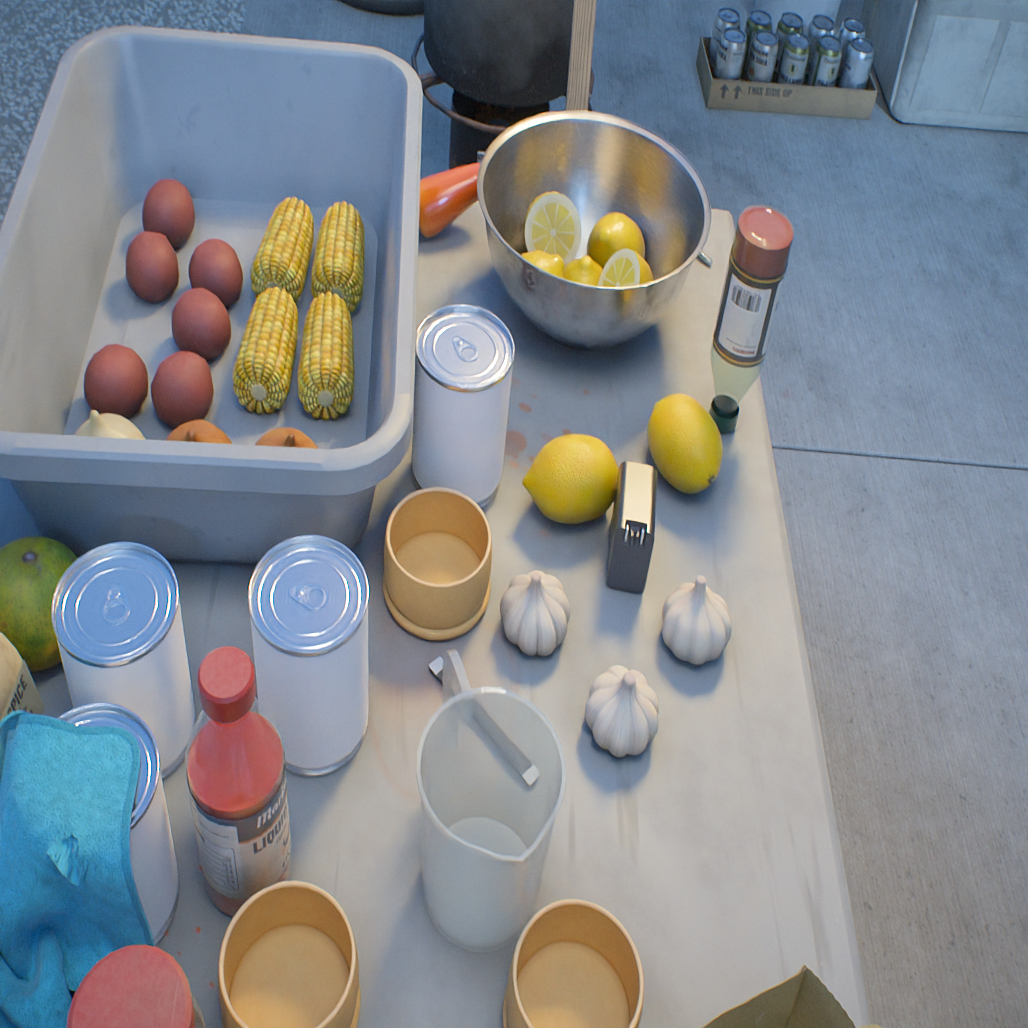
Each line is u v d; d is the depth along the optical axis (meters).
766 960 0.788
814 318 2.411
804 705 0.909
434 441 0.943
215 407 1.022
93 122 1.102
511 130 1.122
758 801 0.857
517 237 1.154
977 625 1.987
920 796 1.784
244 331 1.036
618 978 0.759
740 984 0.776
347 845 0.806
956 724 1.866
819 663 1.909
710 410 1.069
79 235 1.053
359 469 0.827
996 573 2.059
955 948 1.648
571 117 1.147
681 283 1.060
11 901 0.672
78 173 1.059
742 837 0.839
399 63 1.121
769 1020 0.719
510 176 1.137
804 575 2.013
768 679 0.920
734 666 0.924
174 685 0.784
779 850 0.836
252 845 0.721
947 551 2.077
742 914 0.805
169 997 0.609
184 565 0.928
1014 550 2.094
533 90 2.095
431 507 0.941
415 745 0.856
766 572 0.982
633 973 0.738
